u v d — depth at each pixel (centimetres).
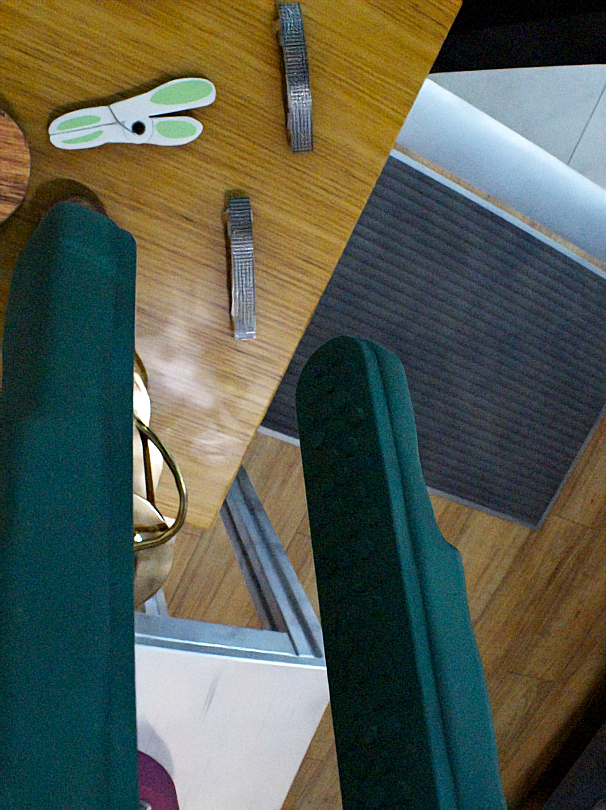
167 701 66.2
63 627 6.8
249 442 54.4
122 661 7.1
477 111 137.7
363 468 11.6
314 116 47.6
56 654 6.6
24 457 7.4
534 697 197.3
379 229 141.0
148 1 42.7
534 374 160.4
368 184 50.0
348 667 10.7
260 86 46.1
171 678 65.4
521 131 141.2
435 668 9.9
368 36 46.5
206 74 45.1
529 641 188.8
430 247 144.7
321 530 12.0
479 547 173.4
